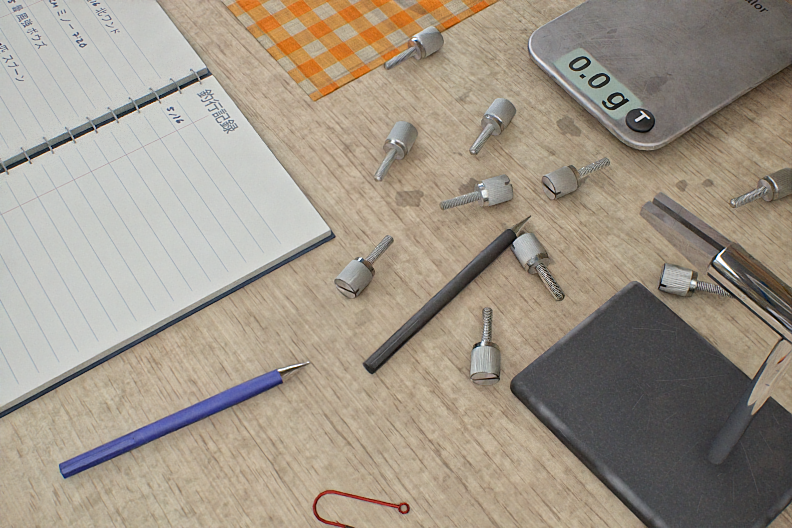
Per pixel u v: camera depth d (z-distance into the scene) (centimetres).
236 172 63.5
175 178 63.3
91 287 59.1
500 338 58.2
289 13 71.8
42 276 59.5
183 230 61.2
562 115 67.0
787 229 62.3
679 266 59.2
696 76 66.4
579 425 53.9
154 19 70.6
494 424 55.4
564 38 68.2
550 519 52.6
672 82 66.2
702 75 66.5
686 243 43.3
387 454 54.5
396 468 54.1
